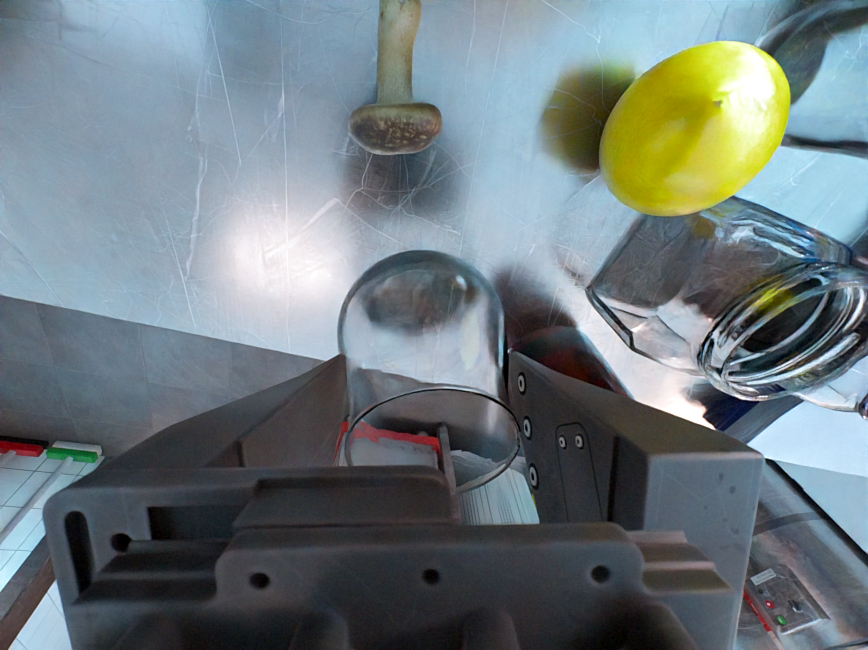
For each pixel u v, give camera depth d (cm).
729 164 11.2
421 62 14.6
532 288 21.5
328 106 15.2
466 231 19.0
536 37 14.4
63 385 134.9
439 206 18.1
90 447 154.1
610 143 13.3
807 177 18.8
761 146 11.0
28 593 121.9
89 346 125.6
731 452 5.9
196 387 141.0
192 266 18.9
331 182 17.0
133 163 15.8
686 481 5.9
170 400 144.0
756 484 5.9
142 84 14.2
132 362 131.2
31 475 146.1
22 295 19.1
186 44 13.6
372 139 13.6
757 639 129.1
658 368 26.6
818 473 151.8
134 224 17.4
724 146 10.8
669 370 26.8
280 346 22.5
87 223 17.2
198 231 17.8
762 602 140.0
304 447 9.4
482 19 13.9
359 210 17.9
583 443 7.7
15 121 14.6
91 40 13.3
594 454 7.3
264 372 139.4
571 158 17.3
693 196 12.3
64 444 151.6
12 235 17.2
